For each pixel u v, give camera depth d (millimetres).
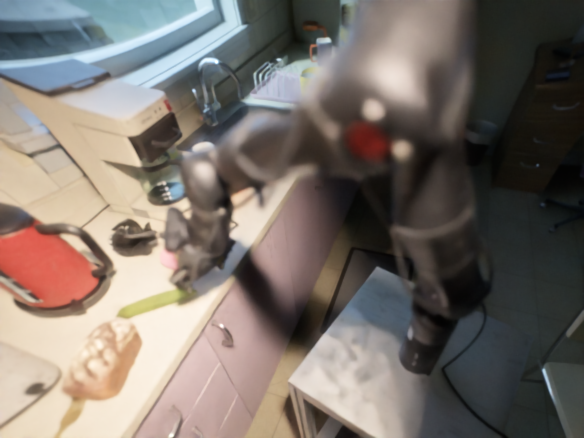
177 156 1302
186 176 440
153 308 822
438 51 208
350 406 758
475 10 2460
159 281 900
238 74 1717
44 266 743
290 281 1504
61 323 815
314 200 1561
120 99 864
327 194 1754
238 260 950
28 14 3746
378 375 805
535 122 2302
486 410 753
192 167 432
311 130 250
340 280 2108
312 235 1667
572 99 2189
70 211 1066
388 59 198
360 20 216
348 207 2373
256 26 1820
